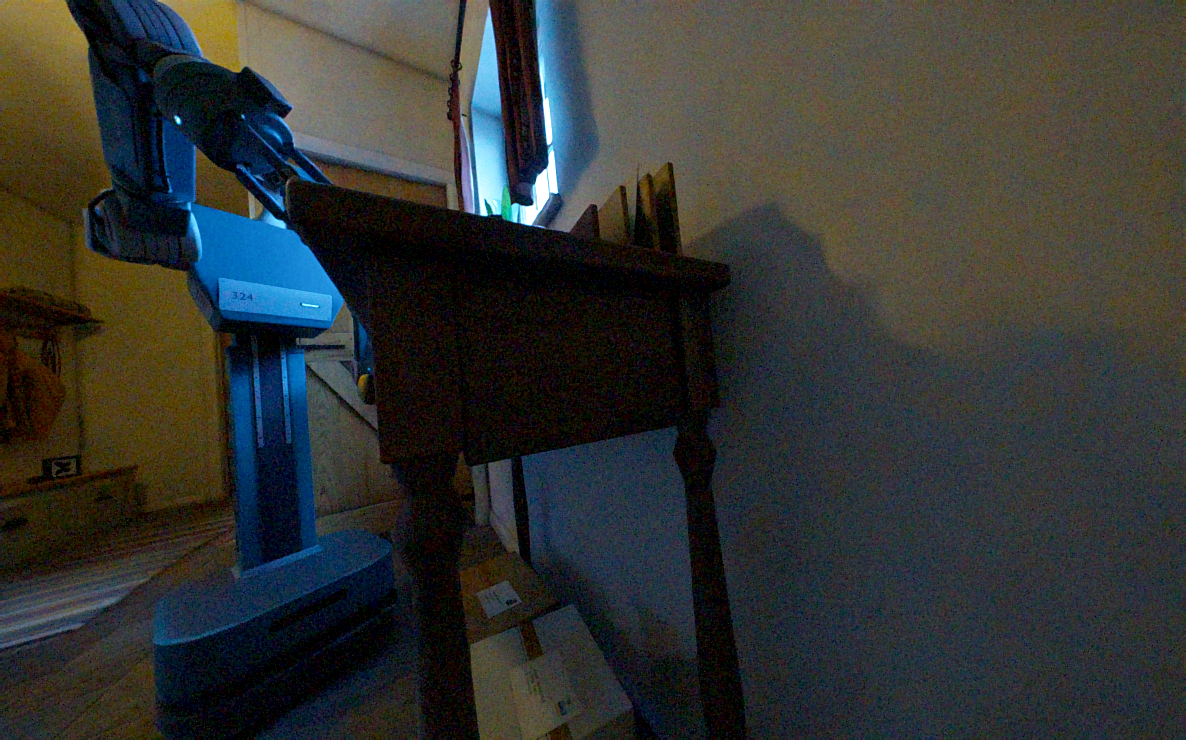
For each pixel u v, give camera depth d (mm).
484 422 205
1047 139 172
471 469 1683
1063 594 178
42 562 1778
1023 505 188
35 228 2378
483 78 1314
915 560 232
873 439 248
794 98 280
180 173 446
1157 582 155
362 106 1562
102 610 1199
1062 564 178
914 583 233
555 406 231
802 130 276
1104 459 165
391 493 1512
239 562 861
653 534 499
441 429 184
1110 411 162
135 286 2784
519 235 196
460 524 192
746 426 344
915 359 224
